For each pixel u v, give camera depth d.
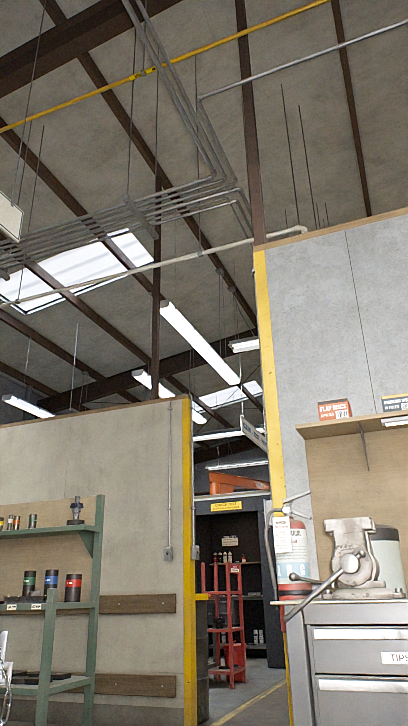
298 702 1.311
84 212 6.580
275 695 5.029
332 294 2.490
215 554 9.083
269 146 6.127
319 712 1.295
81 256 7.520
